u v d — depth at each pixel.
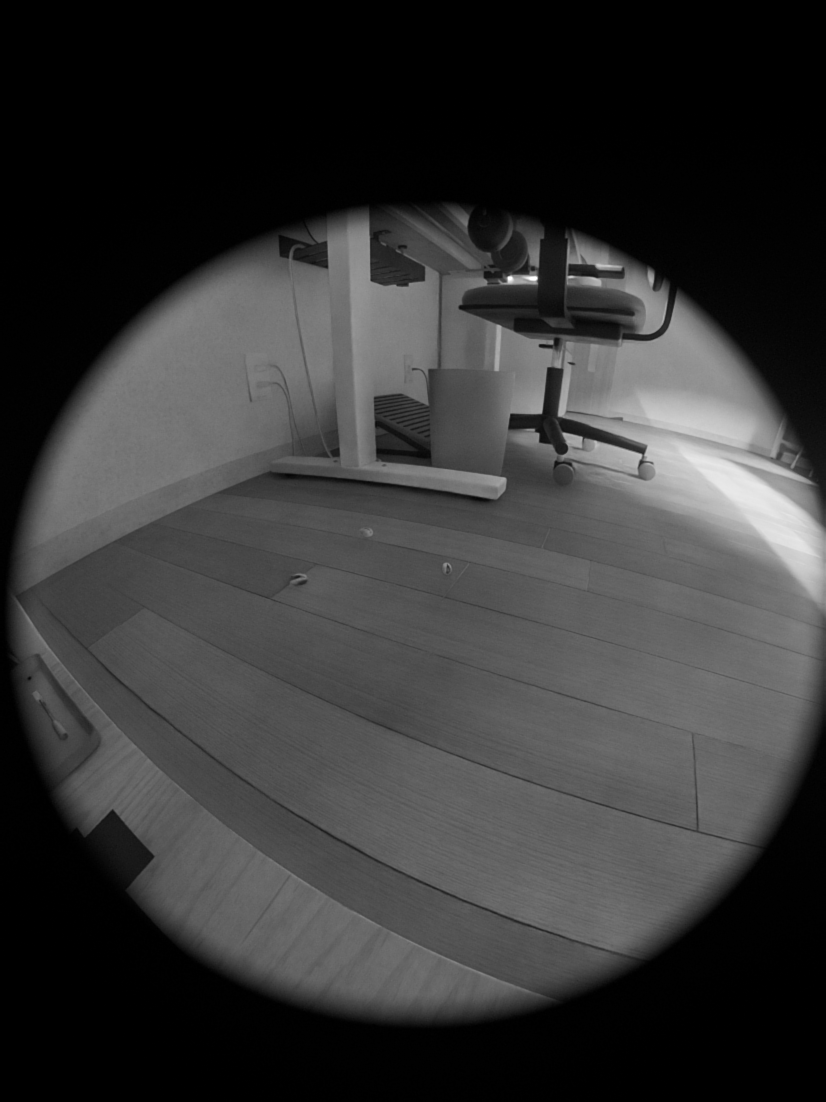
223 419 0.709
